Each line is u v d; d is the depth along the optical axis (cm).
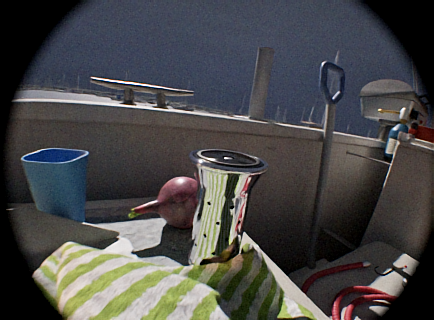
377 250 52.3
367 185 103.0
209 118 45.4
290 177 69.3
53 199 18.8
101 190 42.0
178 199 24.0
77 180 20.7
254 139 56.8
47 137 34.0
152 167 45.8
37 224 16.9
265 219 70.3
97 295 8.5
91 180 40.4
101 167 40.6
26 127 31.5
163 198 24.6
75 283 9.0
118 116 36.6
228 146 53.5
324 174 65.0
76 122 34.4
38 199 18.5
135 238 23.6
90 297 8.3
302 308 14.4
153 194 48.0
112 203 31.0
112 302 8.4
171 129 45.0
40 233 17.2
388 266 45.1
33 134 32.6
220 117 47.0
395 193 61.6
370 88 98.1
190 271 16.5
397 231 60.2
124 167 42.8
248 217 65.9
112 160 41.2
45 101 30.3
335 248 109.0
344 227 105.3
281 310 15.3
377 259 48.1
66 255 11.6
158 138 44.3
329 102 61.6
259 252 17.2
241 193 15.1
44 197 18.5
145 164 44.8
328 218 92.3
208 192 15.2
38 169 17.3
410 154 57.0
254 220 67.7
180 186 24.9
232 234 16.2
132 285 10.0
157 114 39.8
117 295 9.0
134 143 42.3
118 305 8.4
